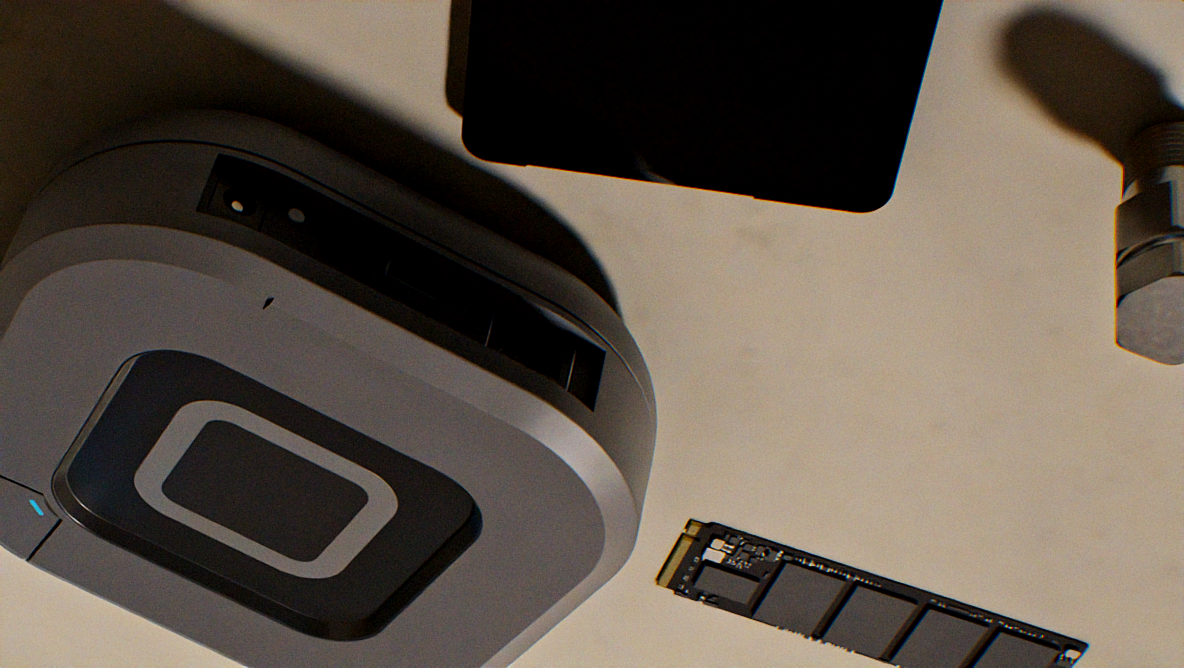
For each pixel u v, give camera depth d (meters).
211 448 0.401
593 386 0.374
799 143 0.358
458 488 0.388
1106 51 0.341
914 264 0.379
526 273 0.377
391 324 0.358
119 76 0.390
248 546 0.425
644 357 0.408
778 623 0.449
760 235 0.382
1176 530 0.408
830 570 0.436
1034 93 0.349
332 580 0.426
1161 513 0.406
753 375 0.405
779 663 0.461
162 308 0.367
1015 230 0.369
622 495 0.375
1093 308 0.376
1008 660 0.441
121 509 0.428
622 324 0.387
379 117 0.383
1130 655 0.435
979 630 0.437
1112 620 0.429
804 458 0.417
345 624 0.437
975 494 0.414
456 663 0.431
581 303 0.379
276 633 0.443
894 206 0.371
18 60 0.393
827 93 0.350
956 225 0.371
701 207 0.381
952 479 0.412
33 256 0.370
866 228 0.376
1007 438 0.402
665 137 0.363
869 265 0.381
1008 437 0.402
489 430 0.367
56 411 0.401
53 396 0.398
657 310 0.400
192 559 0.435
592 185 0.383
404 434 0.375
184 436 0.401
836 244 0.379
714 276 0.391
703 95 0.355
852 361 0.397
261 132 0.371
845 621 0.444
